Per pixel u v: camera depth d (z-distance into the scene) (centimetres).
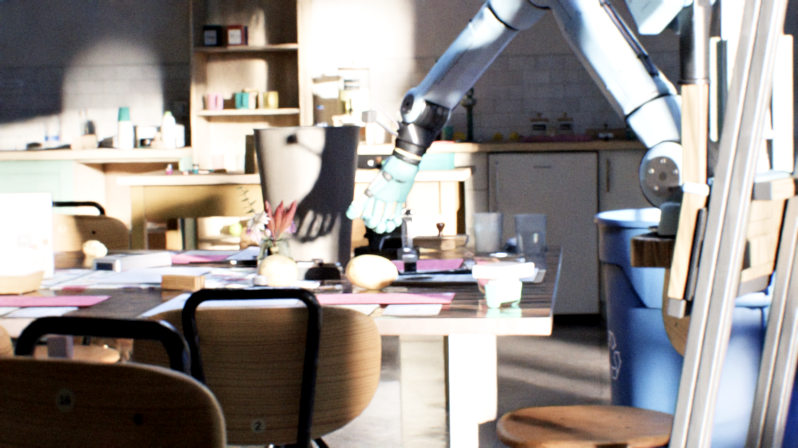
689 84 245.7
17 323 272.0
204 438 152.9
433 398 631.7
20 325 272.0
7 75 930.7
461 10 899.7
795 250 282.3
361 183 618.6
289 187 341.6
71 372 162.1
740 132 242.6
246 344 257.0
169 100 920.9
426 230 853.3
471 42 301.6
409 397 635.0
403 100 313.7
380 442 550.3
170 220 681.0
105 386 160.1
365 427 576.8
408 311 273.7
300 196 341.9
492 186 843.9
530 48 896.7
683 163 246.9
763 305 433.2
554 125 897.1
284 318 256.4
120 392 159.1
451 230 614.6
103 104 925.4
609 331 467.7
